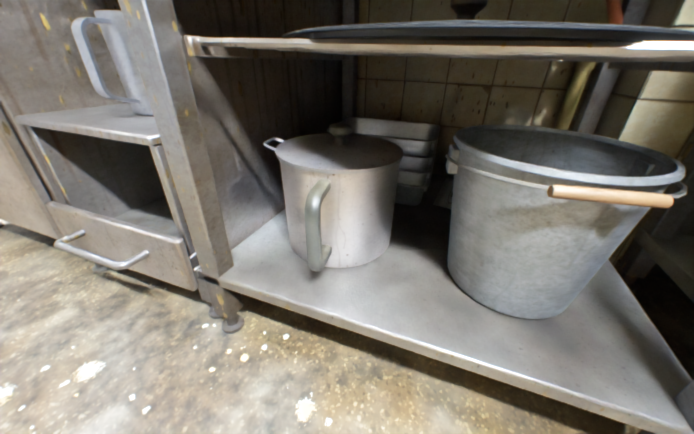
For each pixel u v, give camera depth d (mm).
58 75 435
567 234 249
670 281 563
